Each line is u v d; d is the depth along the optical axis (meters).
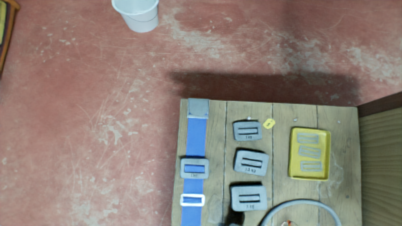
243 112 0.701
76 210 1.372
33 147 1.439
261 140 0.686
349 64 1.662
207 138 0.680
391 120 0.586
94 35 1.620
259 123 0.672
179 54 1.616
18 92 1.509
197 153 0.667
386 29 1.746
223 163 0.667
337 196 0.661
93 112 1.504
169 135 1.494
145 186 1.422
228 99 1.563
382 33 1.737
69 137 1.464
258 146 0.682
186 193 0.643
